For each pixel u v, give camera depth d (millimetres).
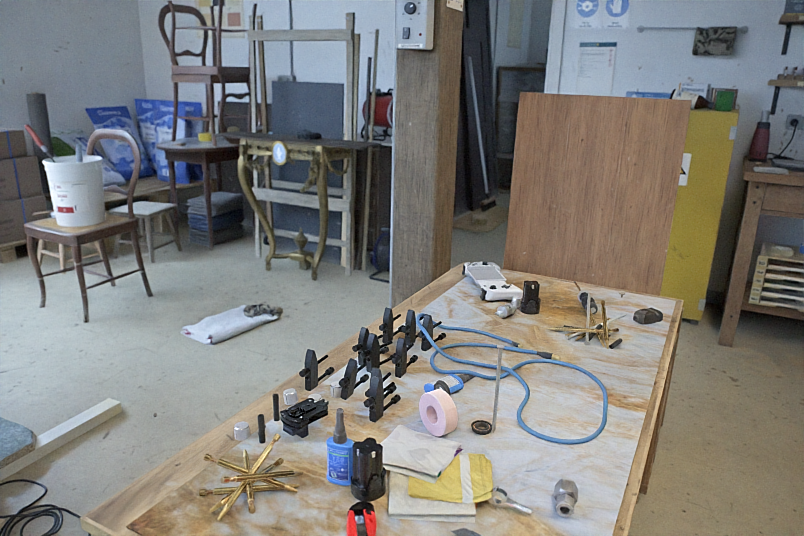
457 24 1653
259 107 4315
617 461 908
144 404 2354
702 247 3083
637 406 1061
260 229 4155
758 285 2964
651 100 1668
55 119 4599
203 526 759
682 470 2035
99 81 4869
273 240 3923
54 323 3059
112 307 3281
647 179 1715
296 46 4444
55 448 2058
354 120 3790
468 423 999
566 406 1057
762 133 2972
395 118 1714
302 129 3974
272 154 3583
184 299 3419
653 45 3361
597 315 1459
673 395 2517
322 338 2973
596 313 1471
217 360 2724
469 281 1673
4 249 3923
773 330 3190
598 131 1750
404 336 1319
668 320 1439
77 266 2974
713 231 3040
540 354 1233
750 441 2204
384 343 1283
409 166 1730
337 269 3993
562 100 1778
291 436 952
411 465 855
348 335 3014
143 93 5256
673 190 1689
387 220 4049
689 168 3016
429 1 1542
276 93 4006
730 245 3444
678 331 2095
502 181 6742
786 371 2742
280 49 4516
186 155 4169
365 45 4184
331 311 3305
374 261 3780
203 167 4126
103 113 4914
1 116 4245
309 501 809
